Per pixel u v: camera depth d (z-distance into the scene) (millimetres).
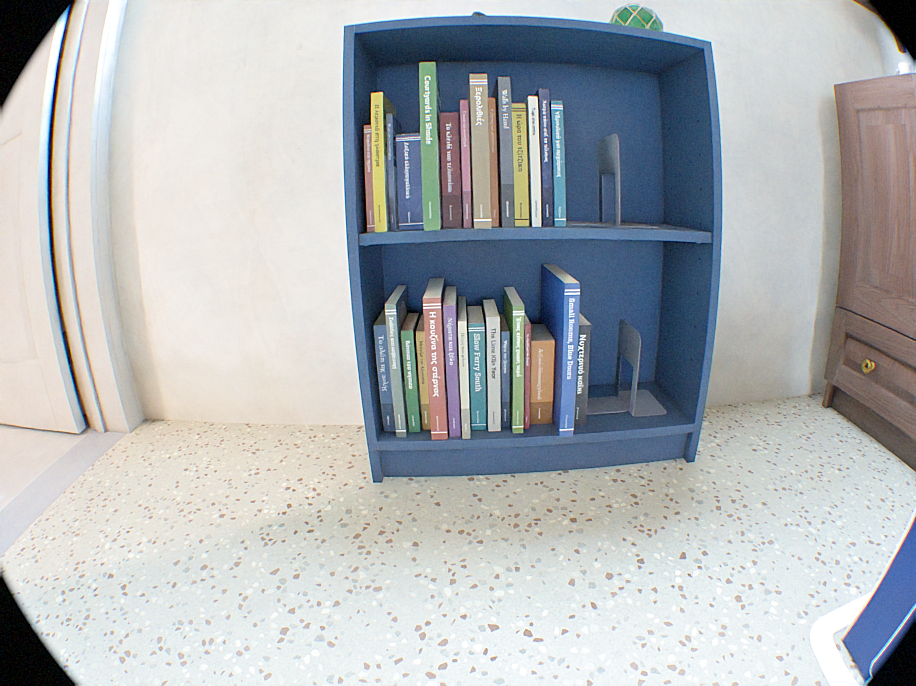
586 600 546
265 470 869
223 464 880
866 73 804
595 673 425
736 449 875
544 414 863
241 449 946
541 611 534
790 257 975
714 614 478
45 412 899
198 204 912
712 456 862
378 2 796
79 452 851
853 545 516
